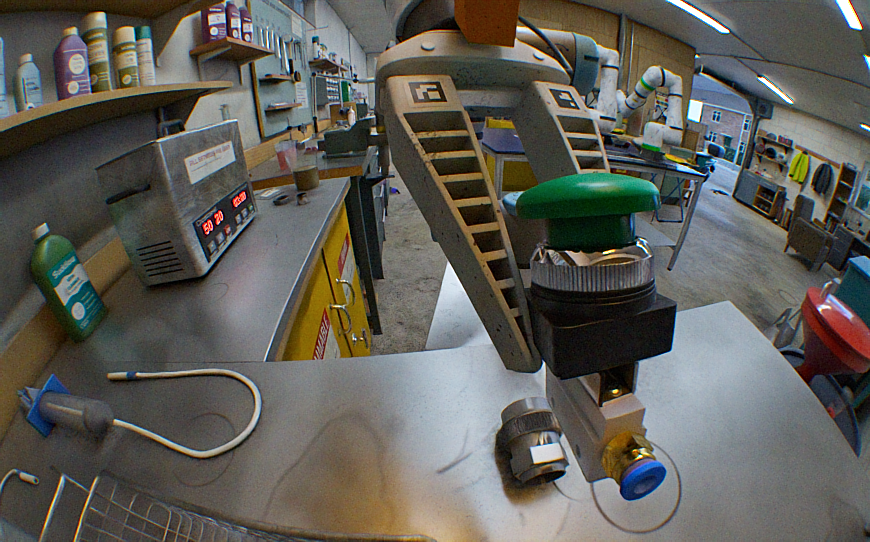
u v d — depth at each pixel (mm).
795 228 2320
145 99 402
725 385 259
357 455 232
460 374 308
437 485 212
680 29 2097
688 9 1456
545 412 214
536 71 112
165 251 400
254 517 172
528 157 132
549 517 183
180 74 637
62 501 96
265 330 359
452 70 105
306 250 540
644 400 264
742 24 1225
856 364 205
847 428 224
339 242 926
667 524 156
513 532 176
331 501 195
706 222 3159
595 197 56
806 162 2681
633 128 2954
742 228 3148
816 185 2602
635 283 61
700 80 3768
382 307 1773
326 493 200
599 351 65
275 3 1152
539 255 74
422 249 2352
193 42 645
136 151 291
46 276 218
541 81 119
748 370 269
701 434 217
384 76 101
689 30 2008
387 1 128
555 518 182
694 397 255
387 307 1773
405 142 96
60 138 252
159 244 389
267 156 1423
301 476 210
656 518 163
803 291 1807
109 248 447
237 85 1043
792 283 1936
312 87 2057
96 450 168
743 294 1806
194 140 398
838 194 2154
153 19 404
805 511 99
